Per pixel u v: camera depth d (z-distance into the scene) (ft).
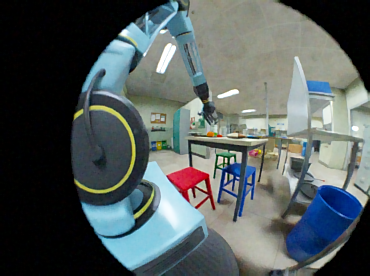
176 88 8.374
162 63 3.669
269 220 1.636
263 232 1.290
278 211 1.889
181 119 8.466
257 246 0.937
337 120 2.957
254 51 3.226
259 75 6.001
